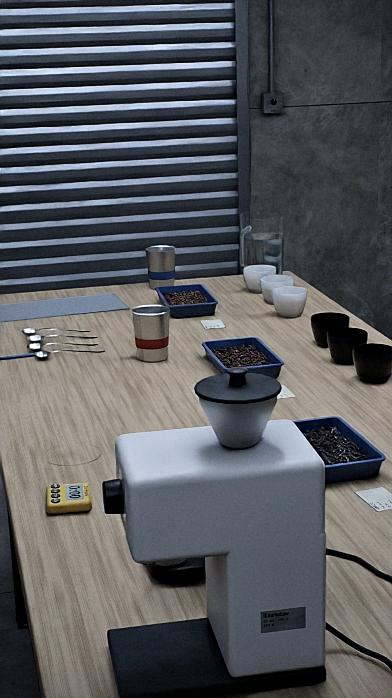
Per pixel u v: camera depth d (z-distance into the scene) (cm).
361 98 508.5
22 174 477.8
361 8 497.0
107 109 478.7
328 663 128.4
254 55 491.7
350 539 157.9
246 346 243.3
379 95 510.1
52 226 486.1
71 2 465.0
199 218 500.4
